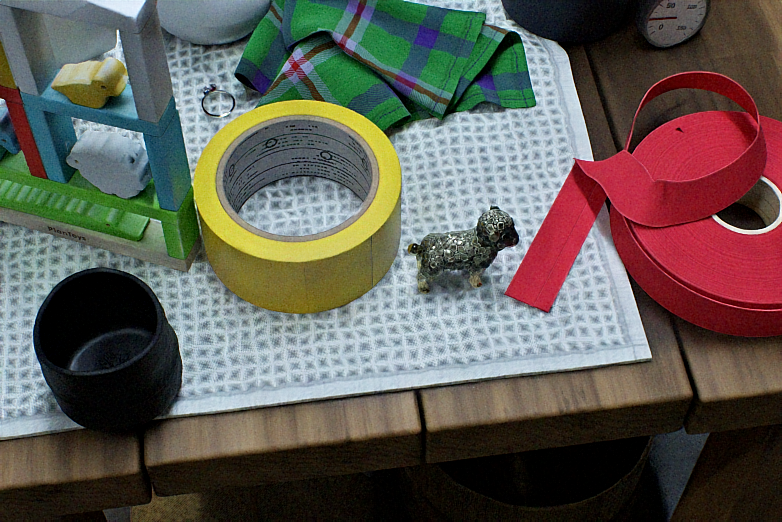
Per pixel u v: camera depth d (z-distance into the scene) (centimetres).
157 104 56.4
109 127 72.4
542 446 64.8
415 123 72.6
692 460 142.0
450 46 73.8
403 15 73.9
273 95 72.8
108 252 67.3
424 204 69.2
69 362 62.2
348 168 68.2
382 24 74.2
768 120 69.7
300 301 64.0
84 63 57.3
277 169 69.2
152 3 53.0
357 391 62.4
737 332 64.1
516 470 118.8
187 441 61.2
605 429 64.2
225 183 64.9
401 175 64.3
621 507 106.4
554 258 66.8
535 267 66.4
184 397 62.2
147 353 57.3
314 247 61.5
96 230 66.7
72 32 68.9
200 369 63.1
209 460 60.9
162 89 56.6
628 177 66.2
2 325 64.6
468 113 73.1
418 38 74.0
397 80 71.6
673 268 63.6
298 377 62.8
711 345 64.4
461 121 72.7
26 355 63.5
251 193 69.2
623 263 66.7
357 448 62.1
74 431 61.5
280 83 72.8
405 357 63.5
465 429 62.0
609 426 64.0
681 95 74.3
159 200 61.9
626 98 74.2
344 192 69.7
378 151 65.1
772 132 69.2
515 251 67.3
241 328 64.5
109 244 66.7
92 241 67.0
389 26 74.2
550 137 72.0
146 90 55.3
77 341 62.6
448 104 73.0
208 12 71.7
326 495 114.0
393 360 63.4
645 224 64.8
